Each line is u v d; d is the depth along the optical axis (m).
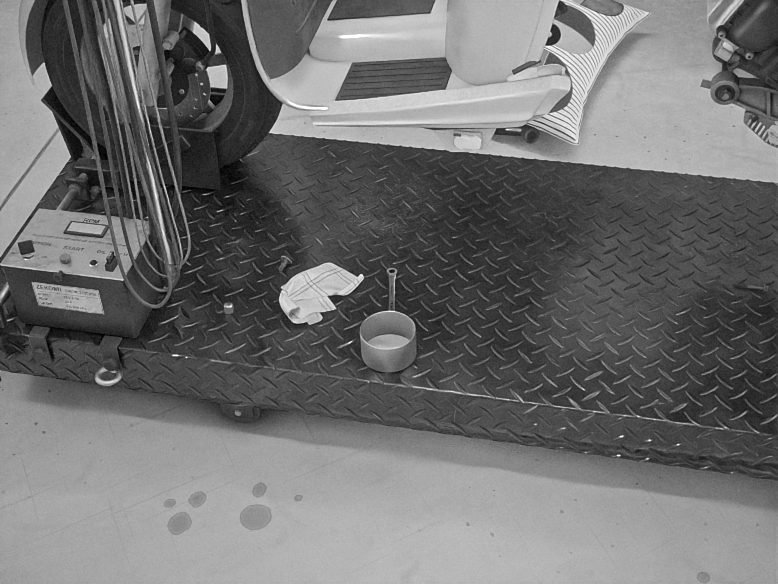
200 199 2.173
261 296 1.972
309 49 1.948
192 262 2.042
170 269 1.948
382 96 1.834
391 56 1.920
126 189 1.883
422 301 1.946
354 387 1.835
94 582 1.794
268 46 1.796
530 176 2.189
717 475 1.902
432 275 1.995
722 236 2.041
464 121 1.784
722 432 1.728
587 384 1.799
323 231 2.092
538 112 1.753
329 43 1.933
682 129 2.611
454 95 1.765
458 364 1.840
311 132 2.653
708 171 2.495
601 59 2.683
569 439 1.807
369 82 1.871
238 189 2.191
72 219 1.928
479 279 1.983
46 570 1.813
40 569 1.814
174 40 1.967
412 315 1.925
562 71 1.728
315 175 2.214
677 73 2.779
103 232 1.894
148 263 1.882
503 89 1.737
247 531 1.853
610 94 2.723
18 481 1.944
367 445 1.974
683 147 2.561
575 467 1.924
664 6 3.011
